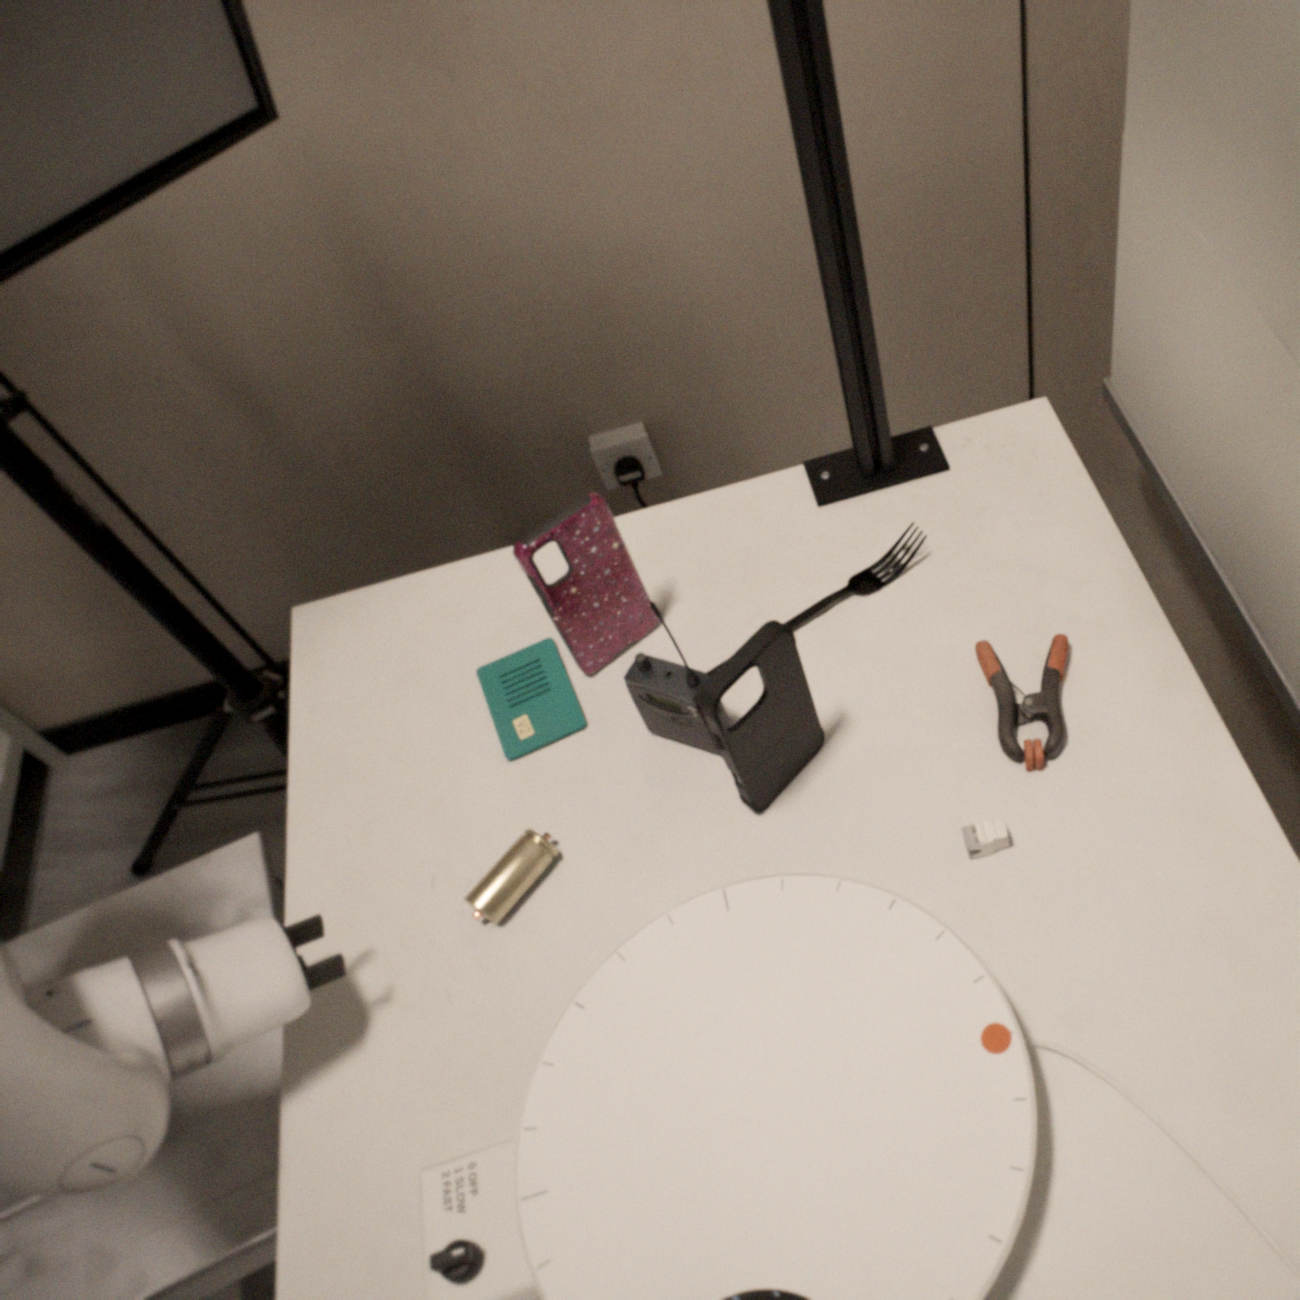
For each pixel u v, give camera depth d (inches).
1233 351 36.49
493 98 51.50
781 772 33.53
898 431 73.89
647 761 35.17
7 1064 22.15
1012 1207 25.36
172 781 72.02
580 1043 28.26
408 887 33.44
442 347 60.08
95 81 30.57
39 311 52.83
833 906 29.72
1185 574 56.83
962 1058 27.27
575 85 52.09
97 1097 23.71
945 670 36.14
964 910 31.59
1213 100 33.07
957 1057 27.29
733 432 70.03
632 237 58.48
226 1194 32.83
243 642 71.43
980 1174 25.80
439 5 48.11
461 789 35.17
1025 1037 29.51
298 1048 30.99
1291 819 52.66
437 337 59.57
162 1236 32.34
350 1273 27.72
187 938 37.49
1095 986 30.10
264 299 55.43
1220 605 53.46
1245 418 37.07
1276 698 50.21
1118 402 48.10
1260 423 36.12
